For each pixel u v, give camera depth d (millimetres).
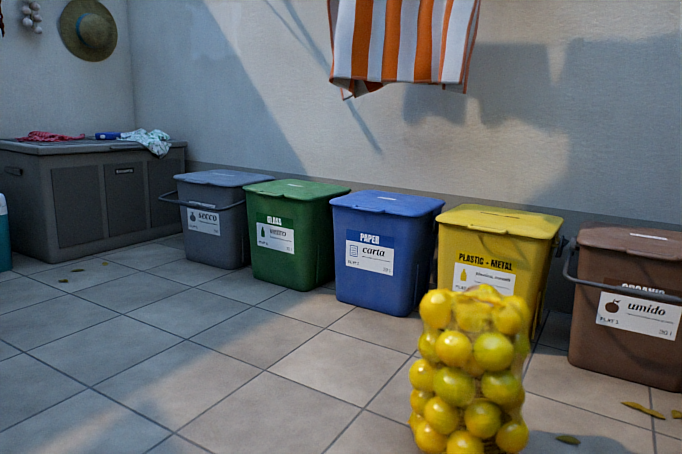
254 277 2103
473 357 957
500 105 1860
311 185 2061
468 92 1912
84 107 2687
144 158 2486
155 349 1470
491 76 1856
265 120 2457
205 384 1300
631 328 1372
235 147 2596
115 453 1032
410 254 1697
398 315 1775
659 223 1667
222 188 2079
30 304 1743
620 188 1707
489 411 933
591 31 1660
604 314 1399
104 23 2594
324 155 2315
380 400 1265
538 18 1735
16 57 2352
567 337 1681
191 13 2572
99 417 1146
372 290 1803
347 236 1797
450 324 986
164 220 2659
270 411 1198
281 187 1975
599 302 1397
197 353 1458
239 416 1173
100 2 2670
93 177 2255
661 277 1303
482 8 1825
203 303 1822
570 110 1740
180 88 2721
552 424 1199
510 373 915
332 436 1118
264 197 1955
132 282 1997
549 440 1139
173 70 2722
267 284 2045
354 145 2221
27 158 2085
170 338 1542
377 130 2147
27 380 1280
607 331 1407
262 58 2391
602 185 1734
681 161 1601
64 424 1116
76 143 2203
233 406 1211
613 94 1663
